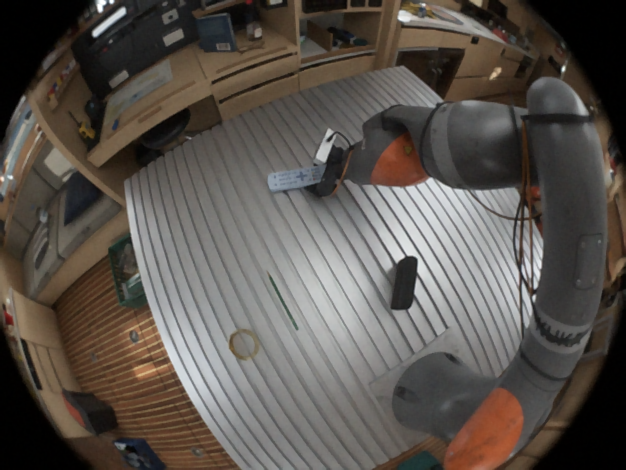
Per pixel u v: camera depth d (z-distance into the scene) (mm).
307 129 789
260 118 810
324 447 489
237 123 806
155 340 1236
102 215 1010
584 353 712
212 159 758
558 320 130
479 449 146
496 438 135
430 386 433
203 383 547
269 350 580
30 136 473
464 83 1538
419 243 663
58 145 503
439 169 311
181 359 574
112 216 1072
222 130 813
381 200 704
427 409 389
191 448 999
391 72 908
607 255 451
